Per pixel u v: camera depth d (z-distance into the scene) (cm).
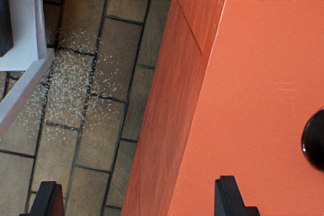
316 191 48.0
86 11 128.3
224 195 18.7
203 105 45.0
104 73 133.5
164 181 69.4
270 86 44.6
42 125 137.5
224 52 43.5
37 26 115.8
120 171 142.4
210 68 43.9
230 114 45.3
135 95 135.6
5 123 82.8
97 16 128.8
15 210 145.2
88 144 139.6
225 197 18.6
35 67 111.2
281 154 46.7
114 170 142.3
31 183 142.7
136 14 128.9
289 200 48.2
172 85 82.7
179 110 69.4
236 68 44.0
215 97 44.8
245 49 43.5
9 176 141.9
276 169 47.1
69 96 135.1
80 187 143.6
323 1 42.4
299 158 46.9
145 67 133.3
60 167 141.5
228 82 44.4
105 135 138.9
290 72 44.3
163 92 93.7
